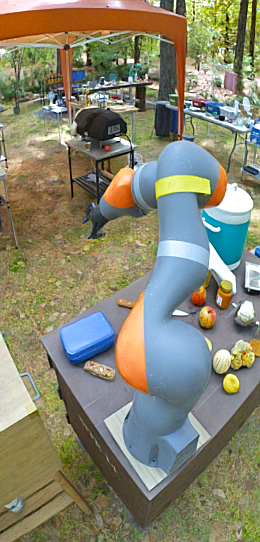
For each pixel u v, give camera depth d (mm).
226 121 4582
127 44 14175
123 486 1091
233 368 1123
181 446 747
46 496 1249
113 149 3316
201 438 906
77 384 1066
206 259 701
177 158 688
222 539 1262
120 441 900
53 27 1888
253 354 1142
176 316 1325
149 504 885
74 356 1090
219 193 754
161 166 711
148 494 782
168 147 713
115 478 1159
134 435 835
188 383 631
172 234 696
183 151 693
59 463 937
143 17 2331
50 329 2372
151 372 634
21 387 765
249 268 1524
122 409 987
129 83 7271
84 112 3355
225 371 1076
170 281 674
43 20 1807
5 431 673
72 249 3166
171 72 8670
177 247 684
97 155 3170
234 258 1507
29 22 1747
